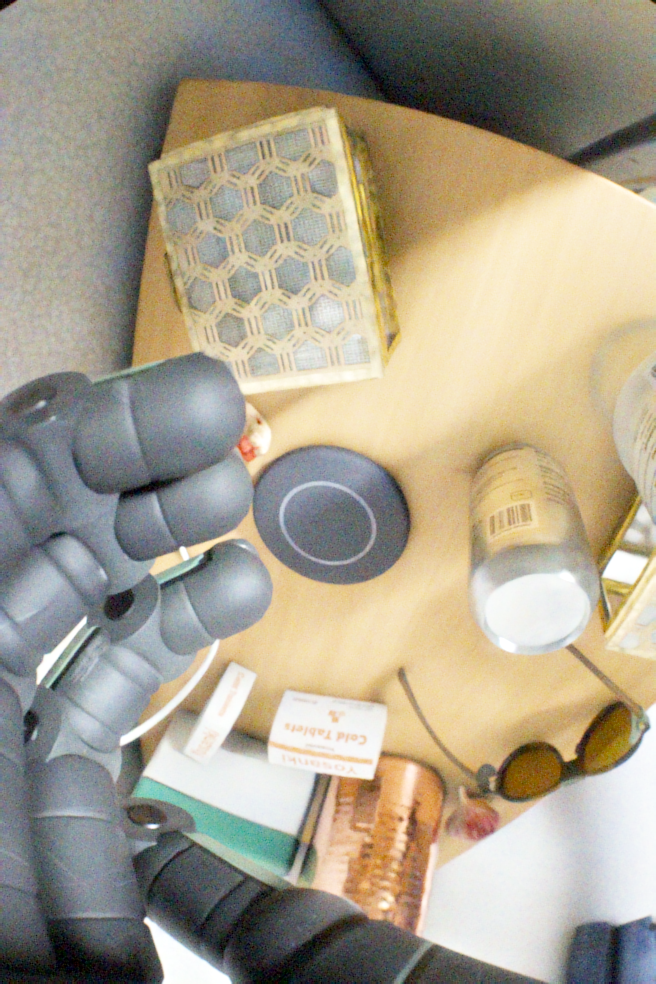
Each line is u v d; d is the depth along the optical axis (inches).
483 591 7.05
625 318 8.06
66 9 4.09
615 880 23.76
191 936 1.99
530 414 9.55
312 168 6.08
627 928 18.44
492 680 13.62
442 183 7.68
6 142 5.01
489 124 22.90
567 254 7.78
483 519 8.07
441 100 20.81
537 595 6.88
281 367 7.80
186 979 15.91
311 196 6.30
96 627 2.86
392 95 22.80
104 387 2.01
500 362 9.17
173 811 3.01
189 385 2.03
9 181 5.55
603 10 5.72
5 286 6.64
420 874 13.05
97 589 2.55
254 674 15.80
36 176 6.04
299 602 13.65
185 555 13.58
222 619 2.95
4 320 6.97
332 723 14.54
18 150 5.34
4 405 1.98
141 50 6.33
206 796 15.56
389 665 14.18
